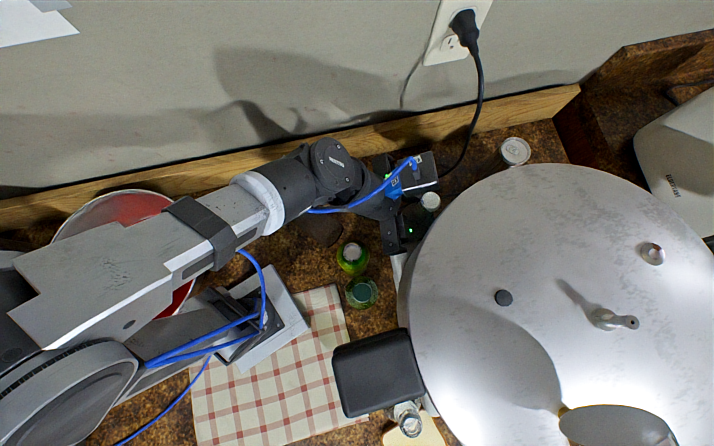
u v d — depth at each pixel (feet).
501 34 1.415
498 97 1.950
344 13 1.132
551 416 0.829
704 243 1.020
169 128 1.537
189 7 0.988
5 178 1.635
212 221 0.690
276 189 0.814
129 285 0.534
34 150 1.475
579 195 1.002
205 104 1.430
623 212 0.978
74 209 1.913
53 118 1.309
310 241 1.972
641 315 0.871
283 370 1.788
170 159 1.807
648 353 0.850
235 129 1.665
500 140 2.130
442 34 1.315
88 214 1.686
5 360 0.432
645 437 0.603
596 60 1.792
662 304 0.884
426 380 0.926
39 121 1.308
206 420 1.727
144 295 0.545
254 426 1.720
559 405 0.832
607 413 0.714
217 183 2.002
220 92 1.377
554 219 0.956
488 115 1.922
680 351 0.859
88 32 0.994
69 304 0.479
